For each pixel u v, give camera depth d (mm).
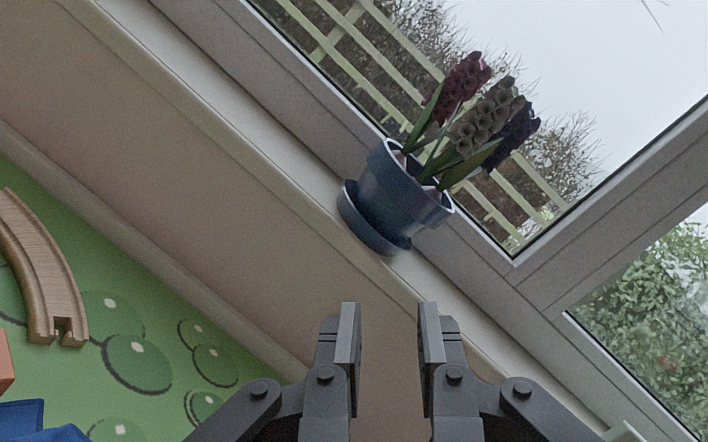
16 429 338
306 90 616
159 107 517
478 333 625
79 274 465
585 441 123
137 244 525
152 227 565
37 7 491
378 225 548
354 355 157
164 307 514
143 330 474
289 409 142
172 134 526
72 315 416
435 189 583
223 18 592
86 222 517
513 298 695
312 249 562
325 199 562
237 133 512
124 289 492
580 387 738
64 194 511
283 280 578
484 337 632
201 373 489
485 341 624
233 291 587
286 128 635
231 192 544
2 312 388
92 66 507
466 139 496
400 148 605
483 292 694
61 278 433
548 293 688
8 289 404
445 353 163
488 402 142
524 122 548
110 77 510
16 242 429
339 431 121
